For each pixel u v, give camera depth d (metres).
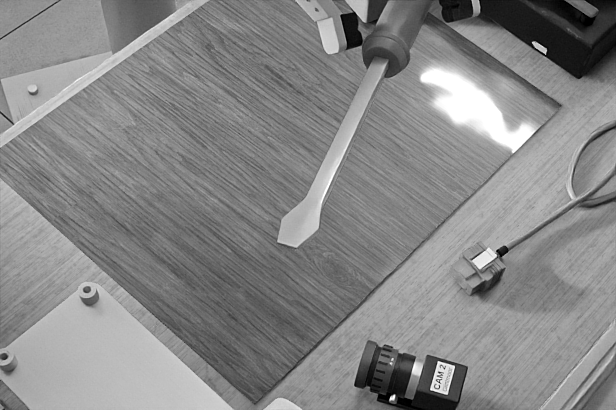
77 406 0.542
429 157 0.746
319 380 0.649
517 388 0.662
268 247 0.692
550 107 0.784
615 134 0.780
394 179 0.733
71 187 0.698
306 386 0.646
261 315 0.666
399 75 0.783
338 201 0.718
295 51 0.783
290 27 0.795
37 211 0.686
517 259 0.712
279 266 0.686
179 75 0.758
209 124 0.739
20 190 0.692
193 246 0.686
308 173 0.727
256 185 0.717
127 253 0.677
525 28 0.793
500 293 0.697
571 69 0.790
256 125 0.743
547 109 0.783
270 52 0.780
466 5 0.497
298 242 0.390
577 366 0.657
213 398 0.553
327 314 0.672
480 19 0.825
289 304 0.672
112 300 0.576
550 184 0.748
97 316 0.570
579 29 0.763
